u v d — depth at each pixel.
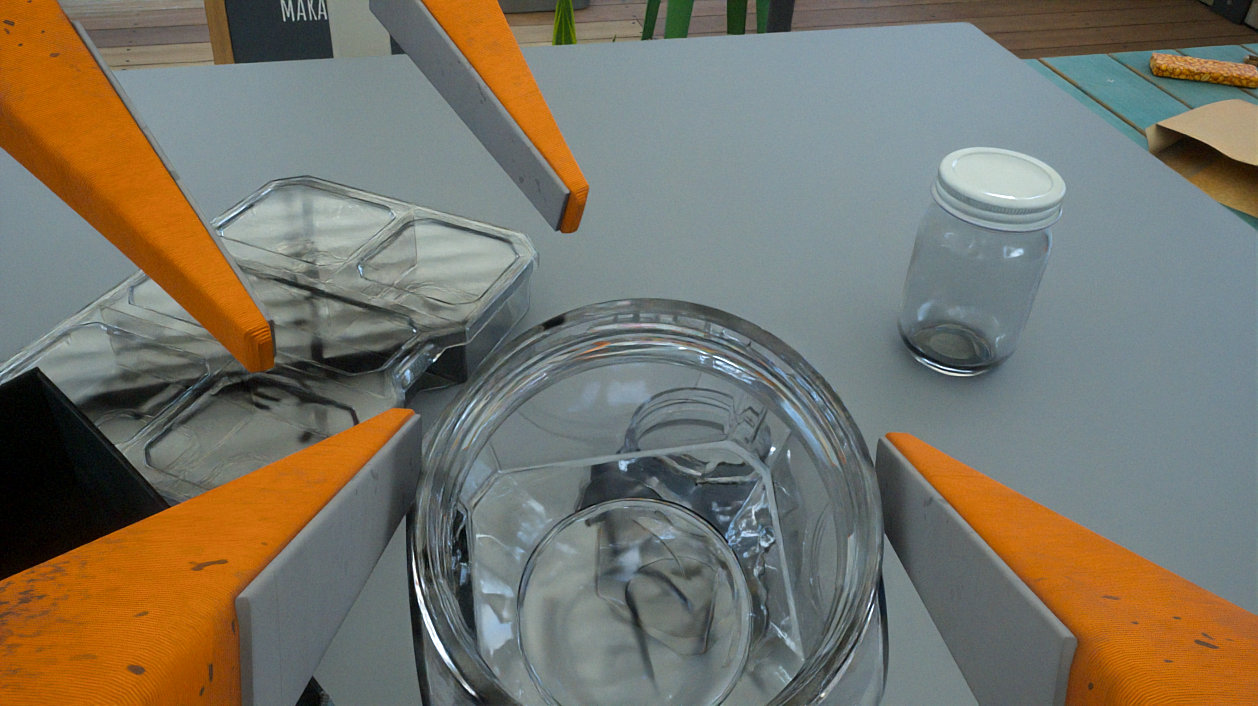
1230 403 0.675
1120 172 0.923
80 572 0.089
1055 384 0.682
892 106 1.008
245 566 0.093
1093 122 1.002
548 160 0.196
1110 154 0.950
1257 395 0.683
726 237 0.805
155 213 0.169
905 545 0.138
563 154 0.197
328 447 0.132
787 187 0.872
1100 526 0.584
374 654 0.495
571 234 0.797
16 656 0.073
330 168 0.859
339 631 0.504
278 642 0.095
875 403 0.658
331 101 0.957
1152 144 1.056
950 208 0.620
